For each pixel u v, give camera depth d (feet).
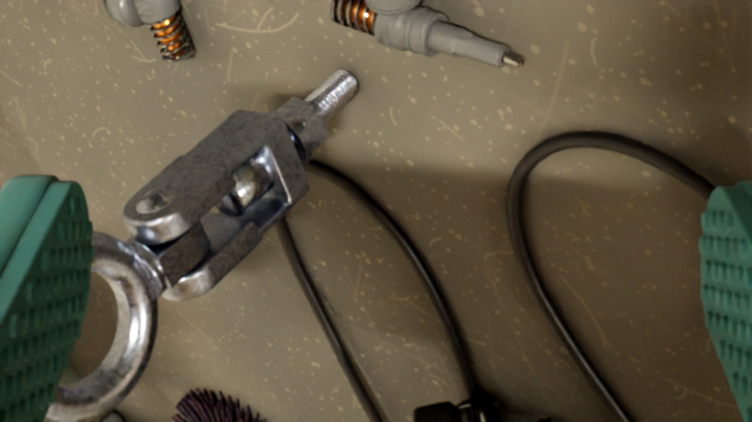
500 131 1.031
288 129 1.042
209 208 0.969
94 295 1.692
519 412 1.220
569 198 1.021
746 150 0.882
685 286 0.989
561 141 0.976
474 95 1.028
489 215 1.094
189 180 0.976
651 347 1.051
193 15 1.213
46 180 0.643
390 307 1.263
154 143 1.382
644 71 0.904
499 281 1.133
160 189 0.968
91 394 0.916
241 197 1.002
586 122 0.966
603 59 0.923
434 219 1.145
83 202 0.659
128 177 1.459
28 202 0.620
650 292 1.018
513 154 1.035
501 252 1.110
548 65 0.960
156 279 0.943
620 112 0.939
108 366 0.939
